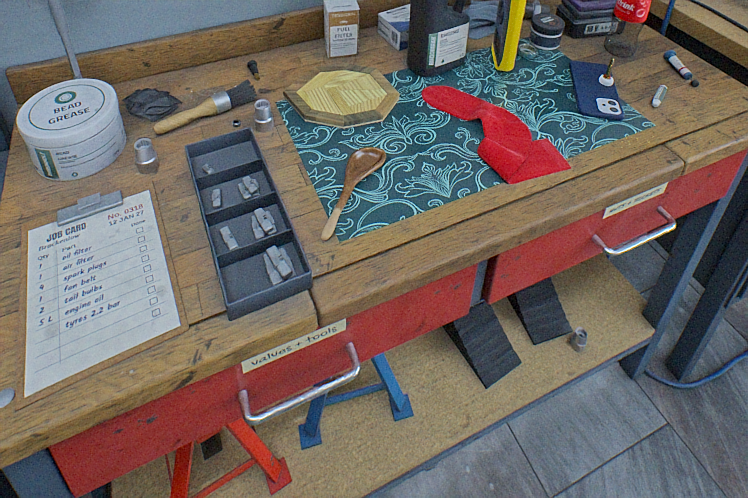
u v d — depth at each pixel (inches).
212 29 39.48
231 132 32.60
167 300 24.61
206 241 27.45
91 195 29.18
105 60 37.06
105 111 30.80
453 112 35.93
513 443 48.19
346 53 41.24
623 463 47.21
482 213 29.28
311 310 24.46
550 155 32.58
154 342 23.06
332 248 27.21
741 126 35.26
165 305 24.41
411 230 28.18
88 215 28.34
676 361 52.44
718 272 46.25
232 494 38.42
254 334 23.51
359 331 27.78
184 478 35.37
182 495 35.45
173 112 35.79
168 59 38.95
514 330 48.31
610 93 37.28
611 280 52.55
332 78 38.40
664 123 35.42
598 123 35.27
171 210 29.06
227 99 35.41
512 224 28.56
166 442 25.42
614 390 51.95
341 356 28.22
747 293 46.29
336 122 34.54
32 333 23.32
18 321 23.91
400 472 39.83
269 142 33.56
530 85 38.62
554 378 44.99
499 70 39.66
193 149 31.94
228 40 40.21
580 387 52.11
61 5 31.60
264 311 24.39
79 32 36.34
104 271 25.79
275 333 23.73
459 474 46.28
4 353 22.80
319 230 28.12
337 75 38.76
